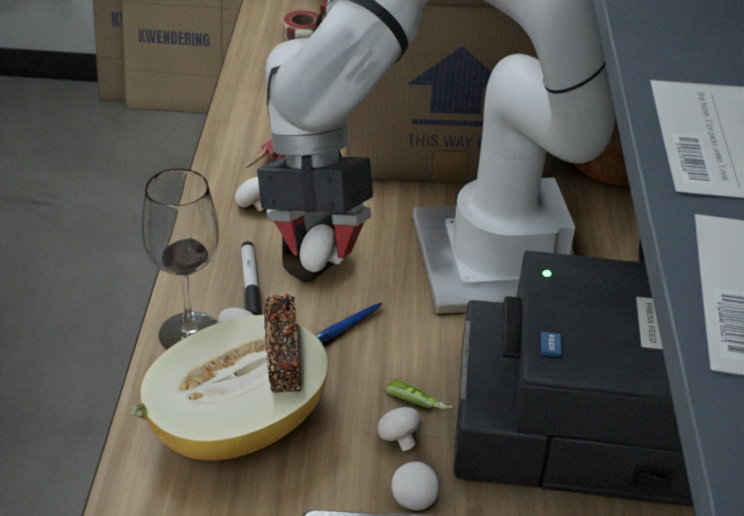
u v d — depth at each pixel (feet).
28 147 10.534
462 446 3.808
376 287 4.707
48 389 8.221
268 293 4.651
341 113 3.435
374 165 5.226
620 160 5.229
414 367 4.359
